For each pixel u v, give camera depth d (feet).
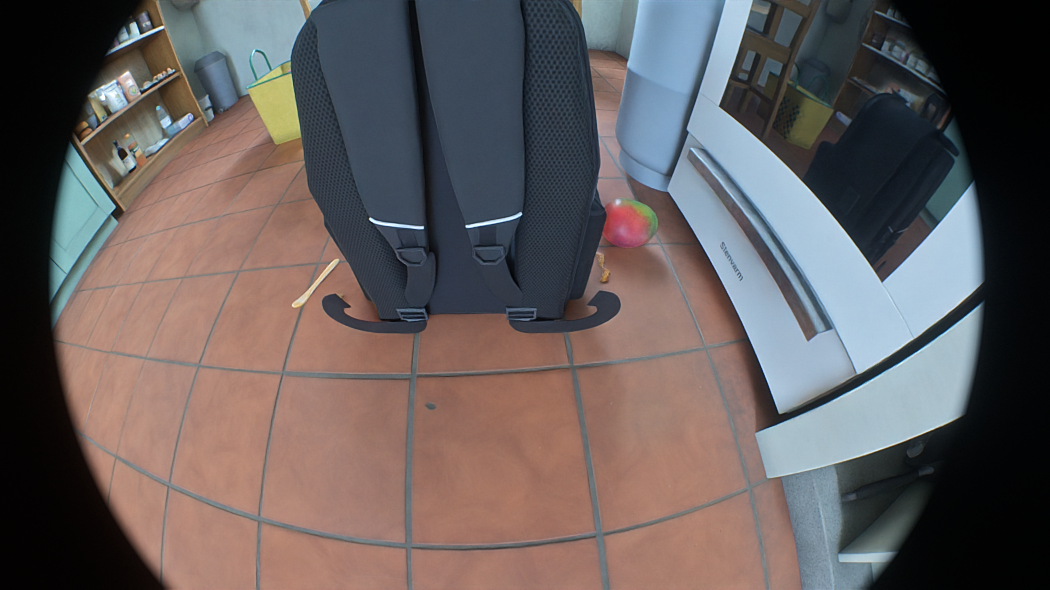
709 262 1.972
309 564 0.844
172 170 3.262
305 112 0.659
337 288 1.786
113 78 2.015
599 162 0.964
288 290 1.765
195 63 3.932
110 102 1.919
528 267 1.215
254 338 1.530
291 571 0.801
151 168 3.140
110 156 2.477
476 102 0.662
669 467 1.186
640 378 1.471
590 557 0.961
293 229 2.135
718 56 1.272
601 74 4.729
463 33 0.530
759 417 1.290
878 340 0.623
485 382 1.461
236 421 1.204
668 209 2.316
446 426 1.320
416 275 1.244
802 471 0.876
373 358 1.513
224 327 1.557
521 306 1.445
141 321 1.499
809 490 0.863
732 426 1.282
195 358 1.391
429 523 1.044
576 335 1.626
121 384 1.138
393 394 1.401
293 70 0.571
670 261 1.967
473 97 0.652
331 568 0.854
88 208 1.769
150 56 2.628
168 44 2.679
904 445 0.808
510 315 1.476
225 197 2.513
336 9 0.448
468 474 1.189
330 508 1.029
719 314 1.705
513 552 0.982
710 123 1.502
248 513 0.926
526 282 1.293
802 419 0.939
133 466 0.841
